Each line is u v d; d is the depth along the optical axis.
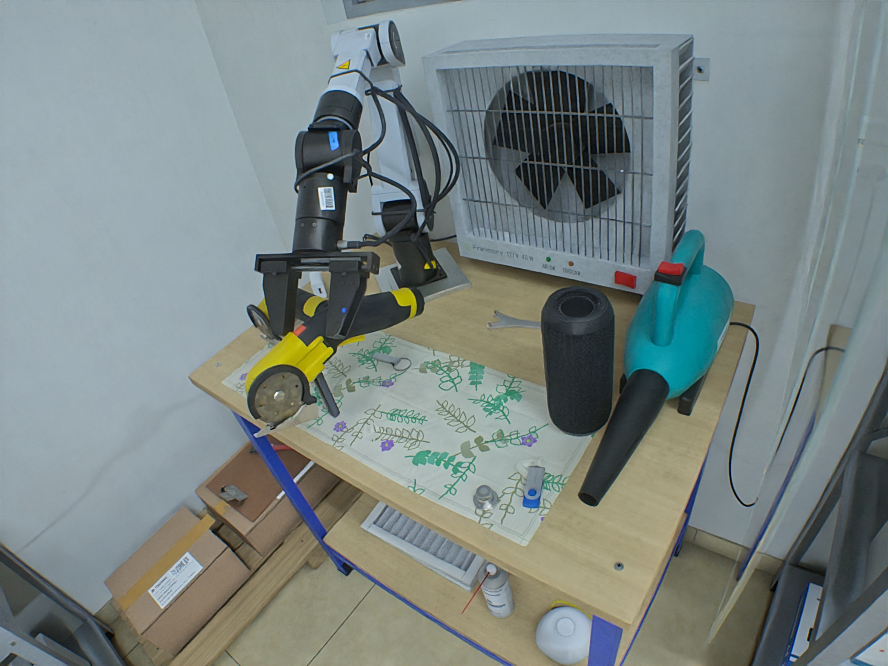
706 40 0.576
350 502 1.411
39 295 0.987
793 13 0.494
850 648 0.462
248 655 1.168
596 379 0.553
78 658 1.029
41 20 0.828
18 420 0.996
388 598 1.247
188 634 1.132
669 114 0.563
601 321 0.513
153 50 1.044
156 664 1.091
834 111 0.530
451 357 0.781
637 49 0.538
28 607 1.063
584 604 0.466
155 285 1.218
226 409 1.486
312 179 0.571
